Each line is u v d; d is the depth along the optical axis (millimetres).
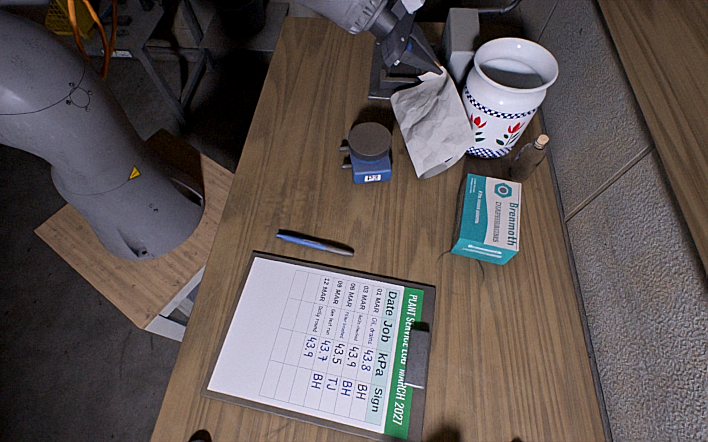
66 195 575
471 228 534
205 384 490
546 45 725
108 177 548
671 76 385
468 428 461
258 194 645
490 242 522
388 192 640
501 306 536
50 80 413
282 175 664
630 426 420
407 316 527
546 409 469
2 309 1474
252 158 686
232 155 1840
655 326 397
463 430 460
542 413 467
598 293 498
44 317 1453
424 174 655
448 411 471
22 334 1422
